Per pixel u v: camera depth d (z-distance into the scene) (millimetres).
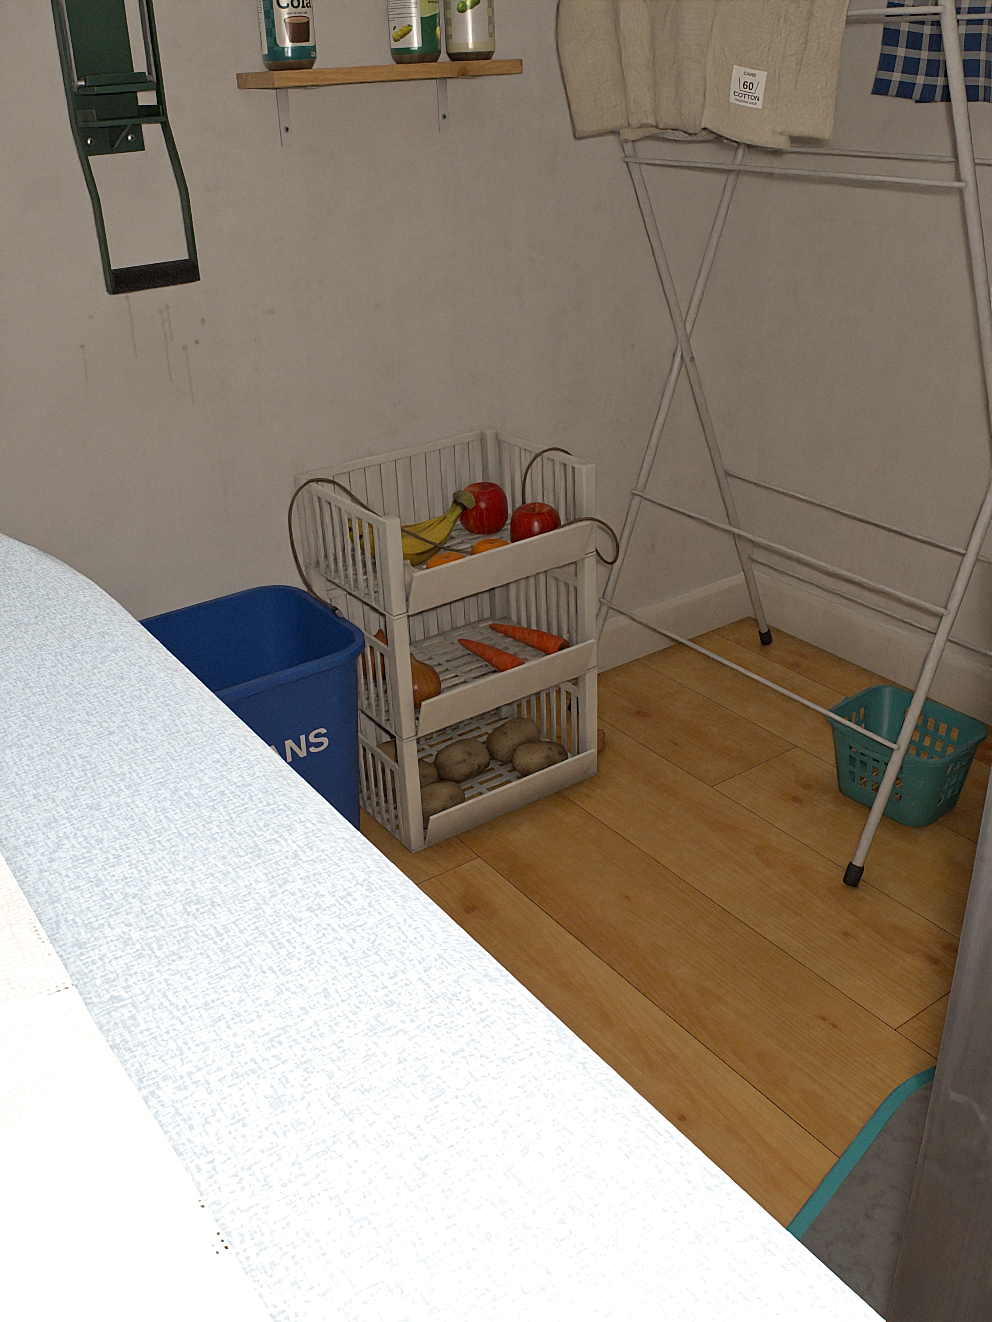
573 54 1461
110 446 1540
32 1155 153
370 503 1764
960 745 1758
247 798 234
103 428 1526
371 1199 150
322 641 1638
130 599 1630
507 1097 164
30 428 1474
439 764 1857
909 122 1781
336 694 1522
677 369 1913
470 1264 141
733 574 2325
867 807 1775
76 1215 145
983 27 1599
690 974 1474
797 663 2191
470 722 2048
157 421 1564
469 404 1836
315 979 187
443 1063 171
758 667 2184
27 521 1512
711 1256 141
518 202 1760
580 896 1619
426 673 1689
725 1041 1371
